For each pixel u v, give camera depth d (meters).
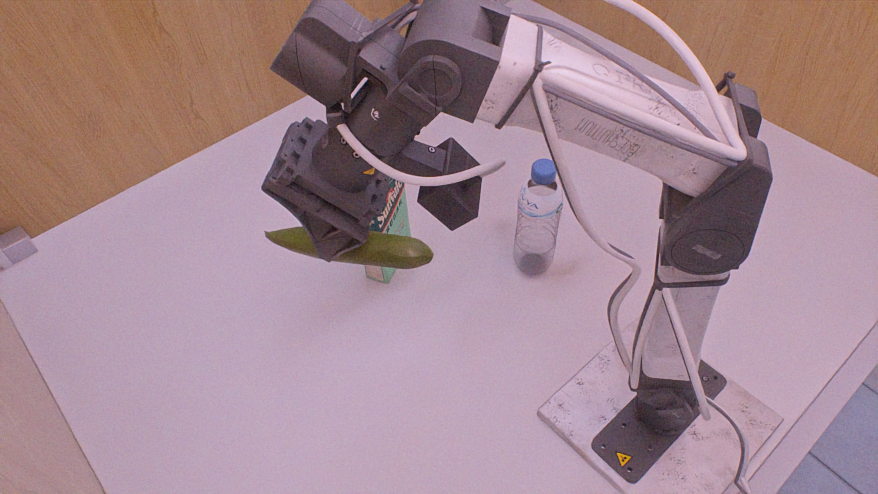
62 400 0.867
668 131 0.410
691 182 0.465
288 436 0.825
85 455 0.817
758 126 0.477
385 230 0.896
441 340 0.909
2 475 0.516
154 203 1.100
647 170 0.473
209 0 1.029
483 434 0.819
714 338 0.898
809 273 0.965
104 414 0.852
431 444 0.813
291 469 0.797
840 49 1.022
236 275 0.995
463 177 0.512
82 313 0.958
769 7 1.072
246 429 0.833
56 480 0.638
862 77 1.020
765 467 0.785
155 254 1.027
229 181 1.129
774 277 0.962
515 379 0.867
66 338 0.930
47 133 0.976
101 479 0.796
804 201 1.058
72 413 0.854
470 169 0.514
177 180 1.134
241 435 0.828
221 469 0.800
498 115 0.450
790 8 1.047
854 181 1.084
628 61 1.320
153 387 0.876
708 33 1.184
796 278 0.960
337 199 0.535
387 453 0.807
